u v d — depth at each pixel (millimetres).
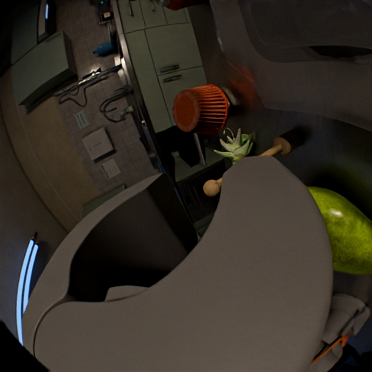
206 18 147
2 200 517
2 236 371
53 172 1280
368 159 78
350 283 113
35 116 935
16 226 627
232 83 186
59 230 1397
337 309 114
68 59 796
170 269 76
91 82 1202
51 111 1050
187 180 1595
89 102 1281
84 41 924
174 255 80
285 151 133
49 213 1327
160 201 77
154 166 1969
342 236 81
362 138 78
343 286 125
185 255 88
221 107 187
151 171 1983
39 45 471
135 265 55
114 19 683
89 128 1389
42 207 1217
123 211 56
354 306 90
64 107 1132
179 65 1134
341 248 80
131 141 1710
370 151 75
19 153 906
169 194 90
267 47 68
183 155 1948
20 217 738
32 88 645
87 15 748
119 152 1680
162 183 85
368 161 79
